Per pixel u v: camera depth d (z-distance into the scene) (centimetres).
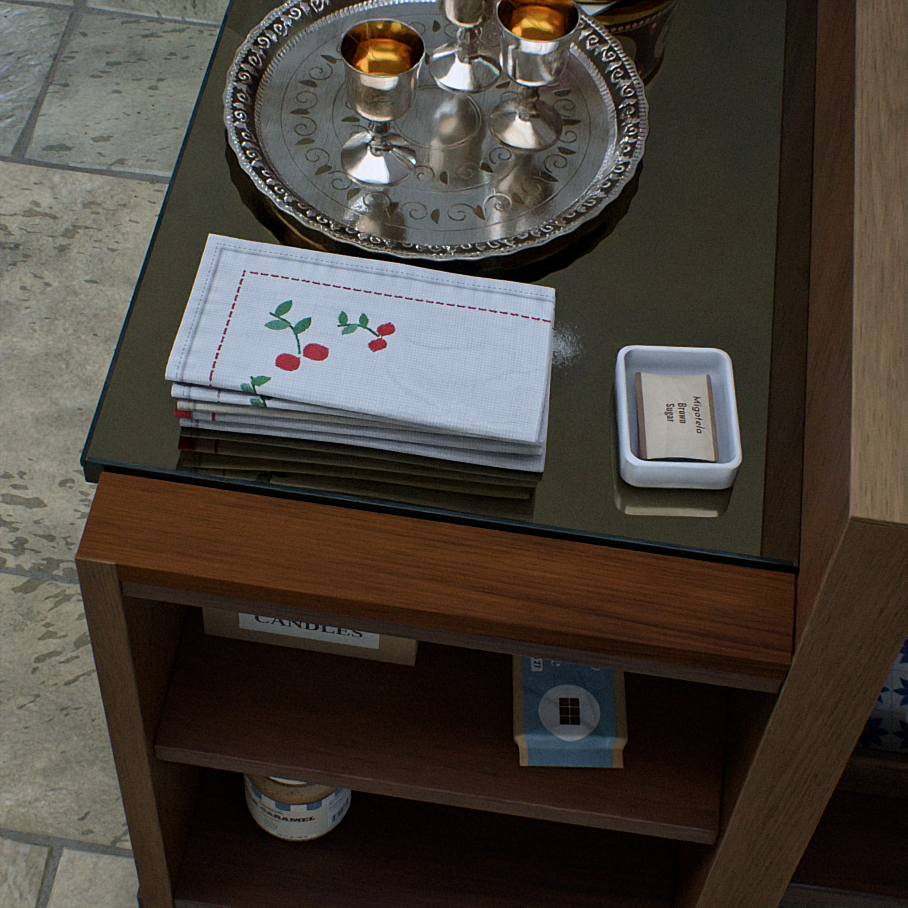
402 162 118.5
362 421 104.0
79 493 164.9
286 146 119.7
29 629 156.5
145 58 198.2
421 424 102.8
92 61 197.6
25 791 147.7
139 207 185.5
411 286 106.5
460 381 102.9
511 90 123.8
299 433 105.8
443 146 120.4
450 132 121.2
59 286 178.9
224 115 119.2
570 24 115.8
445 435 104.7
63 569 160.2
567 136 121.5
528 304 106.1
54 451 167.4
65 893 142.9
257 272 106.7
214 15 202.8
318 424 104.8
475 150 120.3
